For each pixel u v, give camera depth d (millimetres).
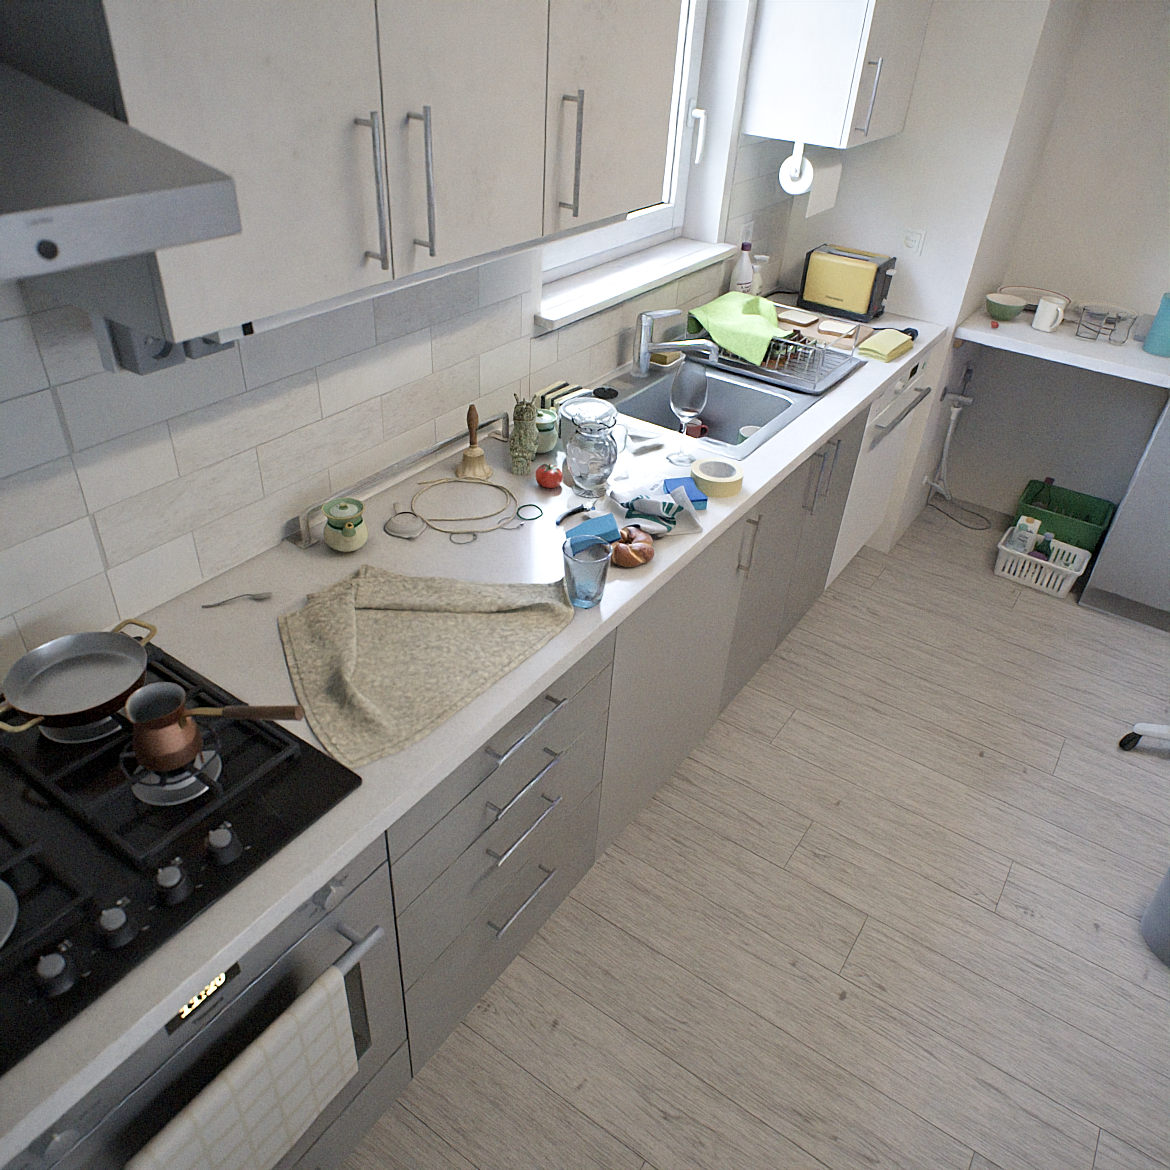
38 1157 928
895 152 2865
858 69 2376
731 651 2375
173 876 1038
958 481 3888
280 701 1341
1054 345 2907
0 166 714
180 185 796
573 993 1940
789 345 2678
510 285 1993
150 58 885
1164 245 3107
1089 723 2757
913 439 3250
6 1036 907
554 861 1853
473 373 1997
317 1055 1209
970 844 2340
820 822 2373
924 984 2005
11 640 1326
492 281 1937
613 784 1985
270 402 1561
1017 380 3570
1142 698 2870
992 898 2205
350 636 1442
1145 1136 1763
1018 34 2551
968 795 2482
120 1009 945
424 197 1252
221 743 1254
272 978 1161
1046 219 3270
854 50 2360
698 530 1811
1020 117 2687
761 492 2005
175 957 996
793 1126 1741
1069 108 3086
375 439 1814
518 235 1451
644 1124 1729
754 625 2470
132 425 1362
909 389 3005
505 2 1246
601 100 1502
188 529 1516
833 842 2320
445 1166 1650
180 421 1428
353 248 1181
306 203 1096
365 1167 1641
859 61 2366
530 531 1780
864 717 2721
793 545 2505
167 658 1395
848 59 2377
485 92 1276
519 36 1291
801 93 2480
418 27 1139
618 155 1600
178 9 890
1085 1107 1803
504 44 1273
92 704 1242
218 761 1223
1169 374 2741
